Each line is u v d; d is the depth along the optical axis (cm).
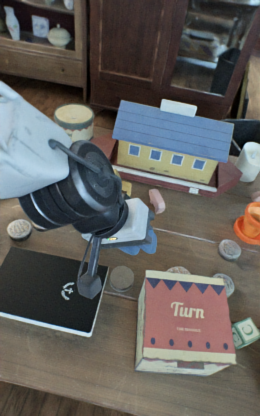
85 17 194.6
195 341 40.8
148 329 41.2
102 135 93.1
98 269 57.8
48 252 62.1
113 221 35.1
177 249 66.6
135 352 50.1
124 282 57.3
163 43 180.9
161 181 78.0
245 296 60.6
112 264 61.9
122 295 57.6
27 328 51.1
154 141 69.4
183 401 46.3
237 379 49.4
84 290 35.7
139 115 70.4
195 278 47.7
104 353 50.0
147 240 39.1
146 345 39.6
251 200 80.8
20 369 46.6
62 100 246.5
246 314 57.9
